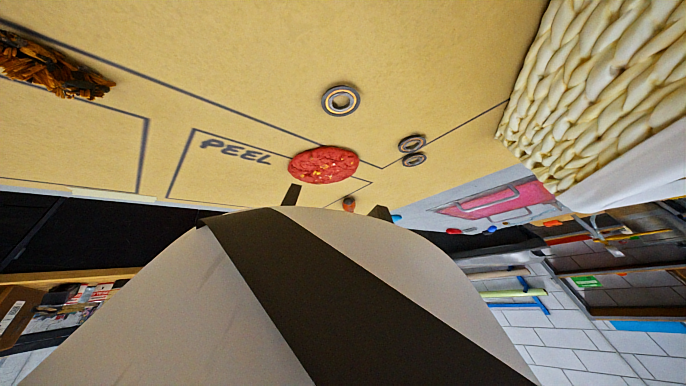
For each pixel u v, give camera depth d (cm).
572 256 212.1
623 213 95.6
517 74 17.4
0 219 76.7
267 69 14.0
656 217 88.3
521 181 42.9
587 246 207.0
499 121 23.1
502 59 15.8
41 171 20.3
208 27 11.4
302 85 15.5
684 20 8.2
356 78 15.6
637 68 10.2
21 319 85.0
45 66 11.0
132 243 95.1
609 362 177.2
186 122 17.2
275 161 24.3
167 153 20.4
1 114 14.4
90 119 15.7
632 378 167.3
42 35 10.8
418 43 13.8
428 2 11.8
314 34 12.5
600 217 207.4
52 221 84.3
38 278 72.3
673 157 10.0
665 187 16.5
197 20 11.1
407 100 18.3
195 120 17.2
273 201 35.2
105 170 21.5
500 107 20.9
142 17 10.6
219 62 13.2
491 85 18.1
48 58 11.0
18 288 74.6
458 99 19.1
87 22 10.5
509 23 13.4
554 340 202.9
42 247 78.4
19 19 10.1
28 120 15.1
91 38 11.2
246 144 20.8
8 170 19.6
